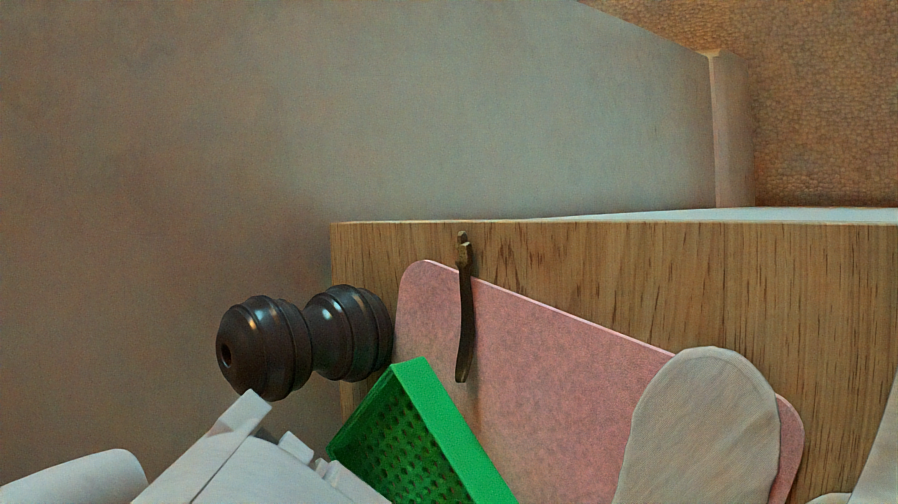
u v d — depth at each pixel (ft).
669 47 2.784
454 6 1.795
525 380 1.071
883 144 2.924
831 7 3.020
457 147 1.821
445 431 1.129
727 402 0.825
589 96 2.300
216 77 1.288
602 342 0.966
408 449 1.223
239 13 1.315
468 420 1.166
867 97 2.955
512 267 1.086
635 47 2.551
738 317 0.828
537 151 2.084
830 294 0.738
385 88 1.627
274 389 1.086
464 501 1.132
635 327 0.938
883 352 0.691
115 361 1.145
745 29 3.390
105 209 1.127
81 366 1.092
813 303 0.754
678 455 0.879
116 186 1.141
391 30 1.632
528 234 1.059
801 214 1.755
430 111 1.743
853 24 2.949
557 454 1.036
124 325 1.161
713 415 0.840
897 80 2.825
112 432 1.135
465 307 1.132
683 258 0.878
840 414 0.732
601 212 2.369
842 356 0.730
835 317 0.735
